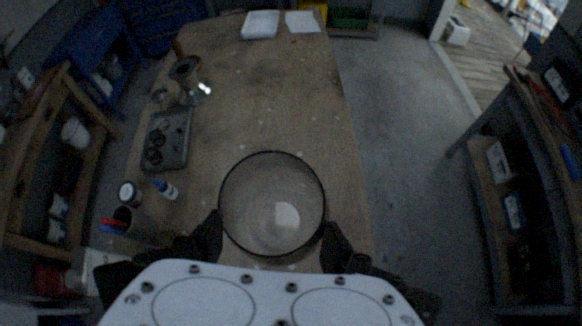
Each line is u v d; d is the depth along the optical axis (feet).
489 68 6.709
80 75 3.680
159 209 1.706
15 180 1.760
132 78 6.440
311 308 0.186
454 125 5.286
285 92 2.280
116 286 0.202
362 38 7.020
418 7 6.746
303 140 2.006
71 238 3.097
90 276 0.950
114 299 0.180
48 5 2.689
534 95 2.210
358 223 1.655
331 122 2.095
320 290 0.221
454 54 6.914
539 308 1.593
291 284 0.216
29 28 2.313
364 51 6.650
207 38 2.846
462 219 4.090
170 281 0.192
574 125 1.858
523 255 2.795
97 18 3.691
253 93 2.283
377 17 7.323
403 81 6.019
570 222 1.446
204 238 0.350
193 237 0.373
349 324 0.165
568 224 1.478
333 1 6.808
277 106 2.193
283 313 0.174
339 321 0.169
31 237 2.657
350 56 6.504
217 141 2.015
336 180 1.825
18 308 1.137
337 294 0.215
